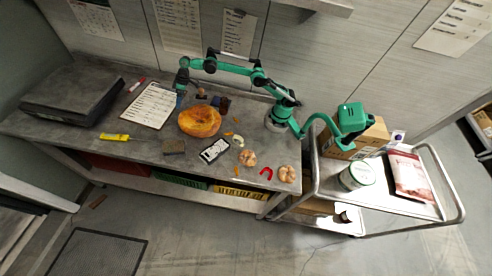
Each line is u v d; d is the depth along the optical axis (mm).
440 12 684
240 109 1093
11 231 1224
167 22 867
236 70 781
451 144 2485
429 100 987
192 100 1076
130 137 887
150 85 1084
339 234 1624
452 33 728
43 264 1234
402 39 774
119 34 956
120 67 1107
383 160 1105
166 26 884
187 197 1377
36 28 934
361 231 1469
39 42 960
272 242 1511
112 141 862
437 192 2023
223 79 1089
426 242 1700
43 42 978
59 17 935
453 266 1619
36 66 970
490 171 2317
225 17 810
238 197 1433
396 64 861
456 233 1793
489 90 893
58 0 867
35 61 961
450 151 2408
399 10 698
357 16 734
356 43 815
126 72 1121
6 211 1171
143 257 1333
